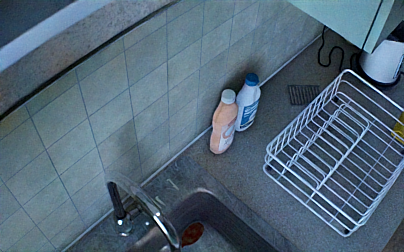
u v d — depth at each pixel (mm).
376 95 1367
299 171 1185
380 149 1244
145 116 922
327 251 1054
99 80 718
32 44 306
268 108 1302
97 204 1002
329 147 1237
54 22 310
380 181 1181
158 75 858
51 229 898
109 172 784
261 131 1253
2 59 290
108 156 904
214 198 1135
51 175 776
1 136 601
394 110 1336
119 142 905
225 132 1118
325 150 1230
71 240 1010
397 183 1180
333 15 706
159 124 996
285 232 1080
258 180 1162
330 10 704
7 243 784
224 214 1149
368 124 1181
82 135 780
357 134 1270
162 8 732
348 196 1149
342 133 1239
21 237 815
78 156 812
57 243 960
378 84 1376
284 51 1331
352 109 1198
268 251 1092
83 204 947
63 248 1001
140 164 1051
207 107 1147
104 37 672
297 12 1208
